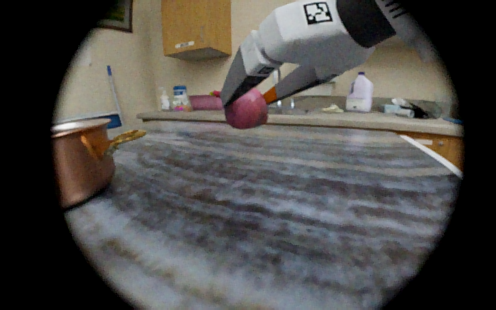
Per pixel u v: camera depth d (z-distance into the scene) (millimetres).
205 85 1690
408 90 1132
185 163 340
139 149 435
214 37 1254
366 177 271
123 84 1580
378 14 99
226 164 333
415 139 719
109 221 172
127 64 1583
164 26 1301
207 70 1638
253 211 196
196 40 1241
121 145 476
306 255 138
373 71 1183
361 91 1044
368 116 870
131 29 1522
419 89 1102
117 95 1541
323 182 259
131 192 233
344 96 1285
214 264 131
